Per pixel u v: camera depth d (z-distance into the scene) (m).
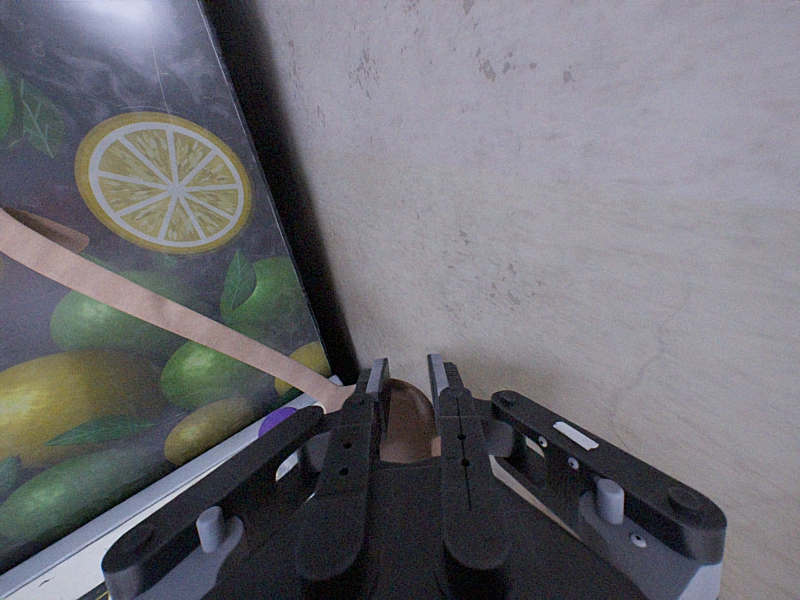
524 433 0.089
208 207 0.375
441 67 0.196
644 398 0.175
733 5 0.096
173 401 0.444
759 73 0.097
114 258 0.338
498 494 0.057
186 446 0.486
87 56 0.271
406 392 0.144
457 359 0.338
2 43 0.243
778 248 0.109
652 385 0.168
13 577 0.377
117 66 0.284
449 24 0.179
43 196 0.288
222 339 0.181
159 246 0.360
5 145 0.263
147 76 0.299
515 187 0.187
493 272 0.234
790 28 0.089
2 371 0.318
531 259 0.200
